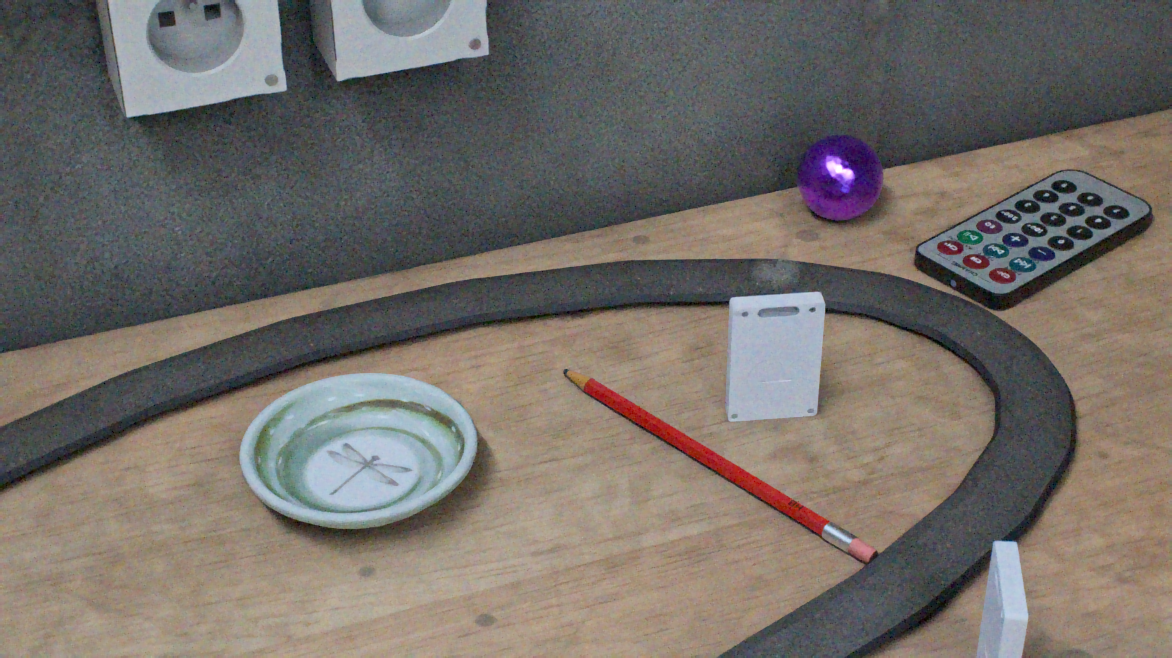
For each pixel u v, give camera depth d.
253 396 0.852
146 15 0.778
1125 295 0.914
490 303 0.893
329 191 0.903
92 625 0.734
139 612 0.740
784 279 0.908
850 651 0.710
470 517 0.785
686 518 0.784
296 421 0.814
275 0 0.795
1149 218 0.958
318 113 0.879
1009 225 0.949
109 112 0.841
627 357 0.875
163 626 0.734
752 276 0.909
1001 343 0.864
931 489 0.798
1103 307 0.906
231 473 0.808
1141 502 0.791
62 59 0.820
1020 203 0.964
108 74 0.831
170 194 0.873
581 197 0.958
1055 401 0.830
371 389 0.825
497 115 0.914
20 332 0.884
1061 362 0.871
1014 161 1.017
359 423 0.820
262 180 0.887
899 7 0.966
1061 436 0.811
